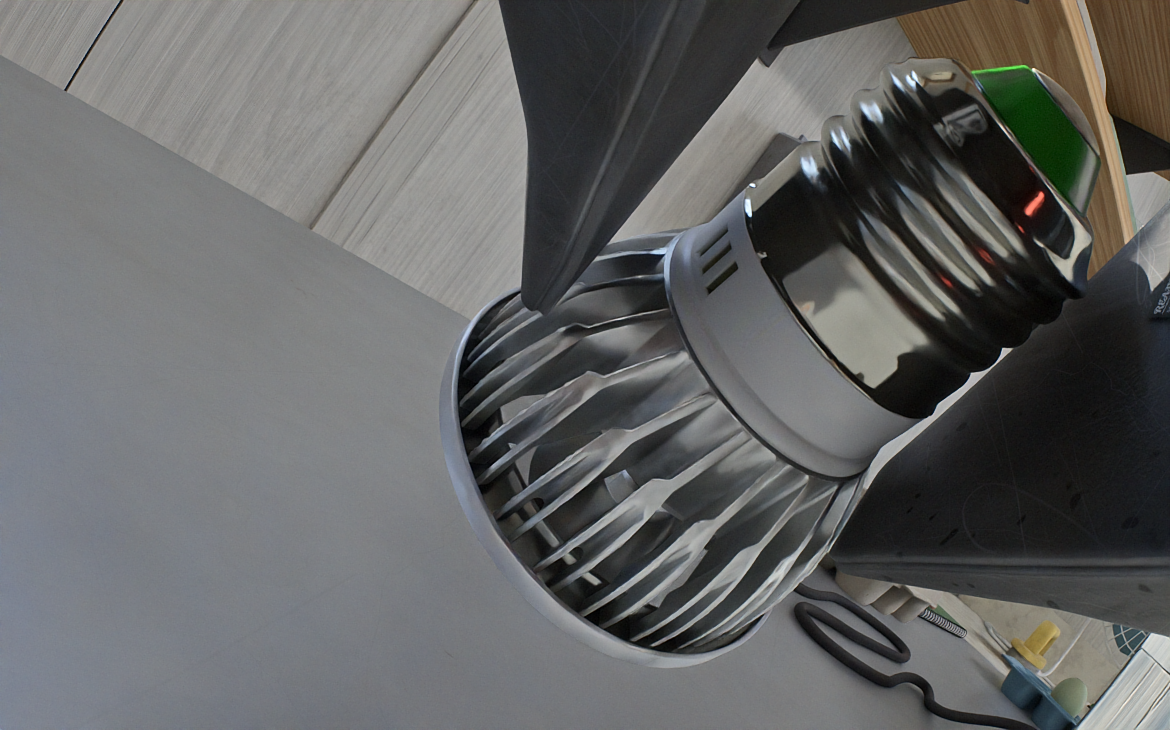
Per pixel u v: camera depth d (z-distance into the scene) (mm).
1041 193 55
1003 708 646
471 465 82
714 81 56
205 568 148
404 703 154
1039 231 55
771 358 68
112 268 235
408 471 263
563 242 61
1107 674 1234
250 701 125
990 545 57
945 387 67
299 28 431
